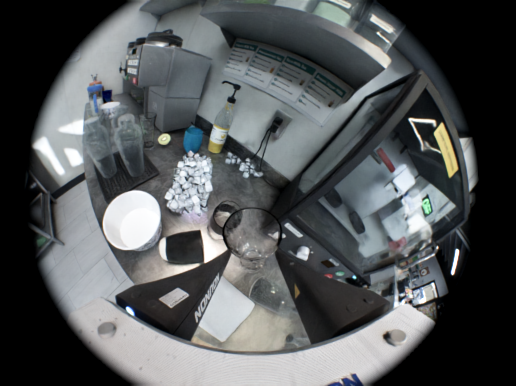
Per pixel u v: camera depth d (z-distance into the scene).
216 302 0.206
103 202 0.194
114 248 0.162
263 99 0.442
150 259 0.204
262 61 0.331
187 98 0.445
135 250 0.188
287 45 0.227
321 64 0.241
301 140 0.467
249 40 0.285
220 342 0.142
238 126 0.573
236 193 0.473
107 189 0.217
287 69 0.316
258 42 0.282
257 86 0.410
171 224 0.286
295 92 0.361
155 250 0.223
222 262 0.099
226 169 0.537
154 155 0.390
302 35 0.140
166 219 0.286
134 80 0.199
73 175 0.438
